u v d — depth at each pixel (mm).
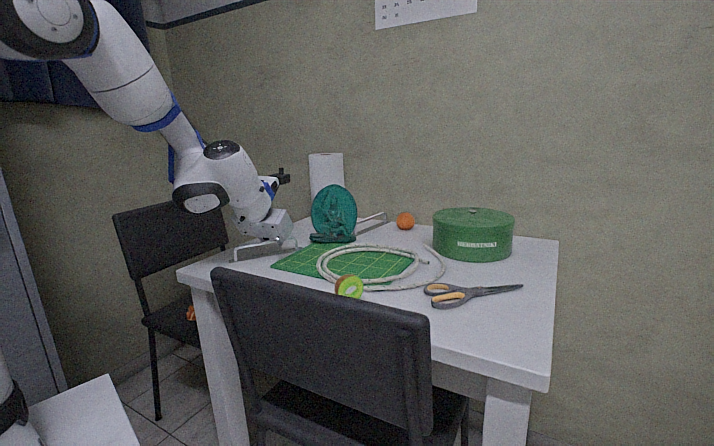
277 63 1293
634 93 813
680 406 923
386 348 502
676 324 883
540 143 935
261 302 605
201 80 1513
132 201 1517
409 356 475
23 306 835
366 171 1220
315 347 582
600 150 873
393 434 710
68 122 1288
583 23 827
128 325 1556
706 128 767
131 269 1148
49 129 1242
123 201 1485
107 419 598
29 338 851
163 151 1614
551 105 901
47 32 390
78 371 1402
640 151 834
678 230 835
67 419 601
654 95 796
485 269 792
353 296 665
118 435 565
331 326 541
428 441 692
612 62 819
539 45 881
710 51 734
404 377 493
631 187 860
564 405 1077
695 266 836
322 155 1111
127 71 527
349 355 548
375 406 570
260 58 1326
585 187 908
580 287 973
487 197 1039
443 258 864
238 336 690
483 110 985
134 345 1588
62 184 1293
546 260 826
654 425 966
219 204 736
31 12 373
